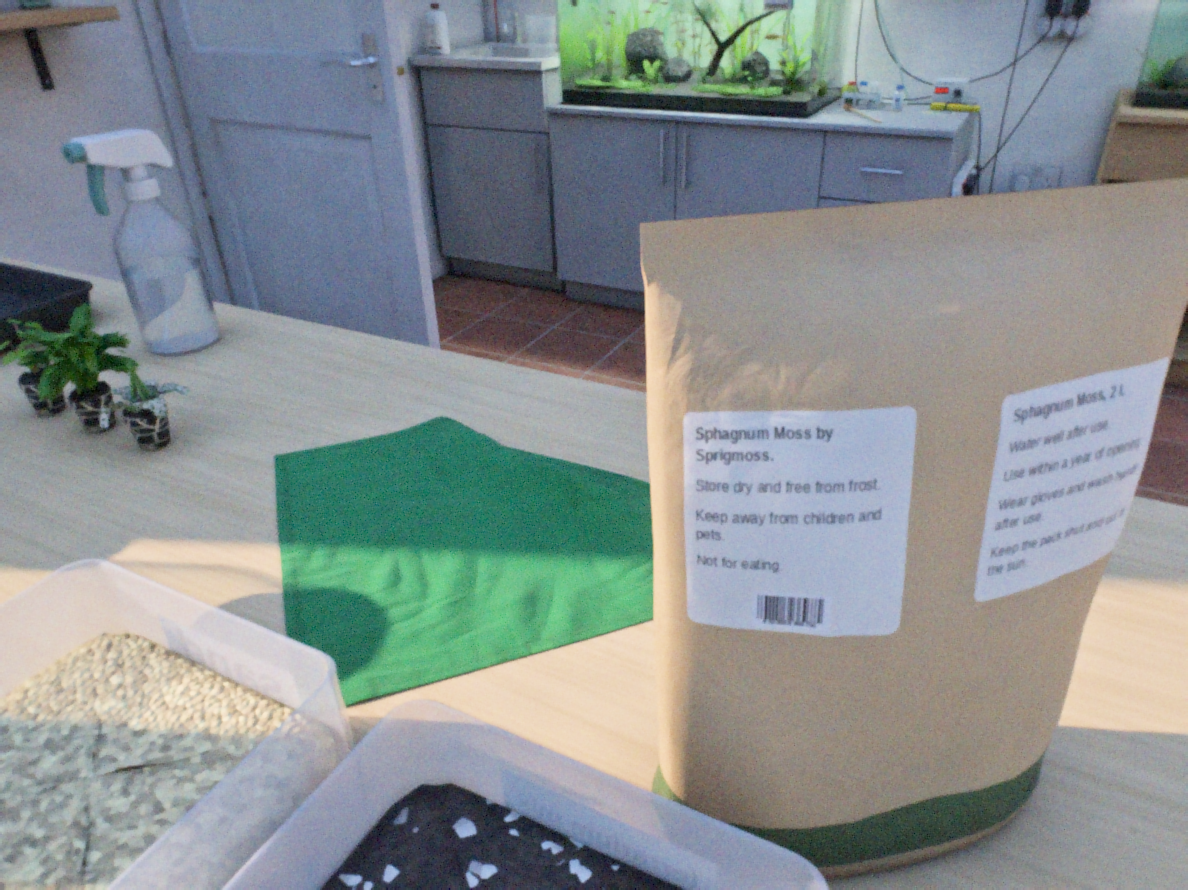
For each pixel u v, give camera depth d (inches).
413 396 30.52
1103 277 10.98
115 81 91.07
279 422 29.12
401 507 24.41
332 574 21.88
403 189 85.01
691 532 11.38
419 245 87.89
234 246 104.88
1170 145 92.51
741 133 109.39
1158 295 11.20
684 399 10.65
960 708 12.89
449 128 132.65
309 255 97.93
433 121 133.45
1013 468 11.24
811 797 13.22
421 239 87.91
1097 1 104.33
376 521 23.85
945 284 10.44
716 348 10.41
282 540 23.20
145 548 23.15
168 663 16.06
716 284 10.18
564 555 22.28
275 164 94.18
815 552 11.28
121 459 27.28
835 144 104.61
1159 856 14.68
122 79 91.69
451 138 133.33
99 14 79.75
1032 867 14.57
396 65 79.31
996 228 10.65
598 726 17.46
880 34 116.97
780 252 10.27
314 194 92.84
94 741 14.48
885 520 11.17
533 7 138.57
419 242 87.78
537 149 127.07
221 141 97.96
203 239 104.17
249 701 15.16
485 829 12.84
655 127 114.42
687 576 11.79
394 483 25.51
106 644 16.46
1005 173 117.61
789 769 13.00
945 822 14.32
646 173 118.09
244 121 93.74
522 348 120.63
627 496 24.53
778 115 107.35
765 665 12.23
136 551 23.04
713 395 10.59
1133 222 10.98
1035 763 14.61
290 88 87.46
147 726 14.80
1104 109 108.99
